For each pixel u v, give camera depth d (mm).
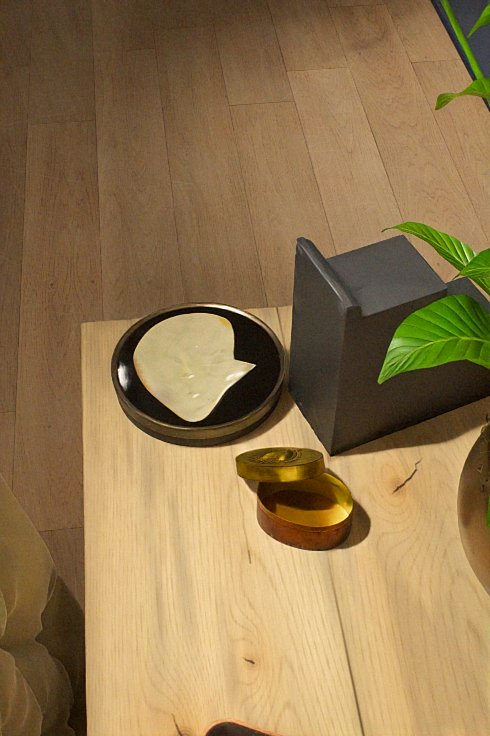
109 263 2520
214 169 2779
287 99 3009
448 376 1128
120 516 1085
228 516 1085
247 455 1103
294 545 1055
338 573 1037
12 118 2946
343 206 2670
